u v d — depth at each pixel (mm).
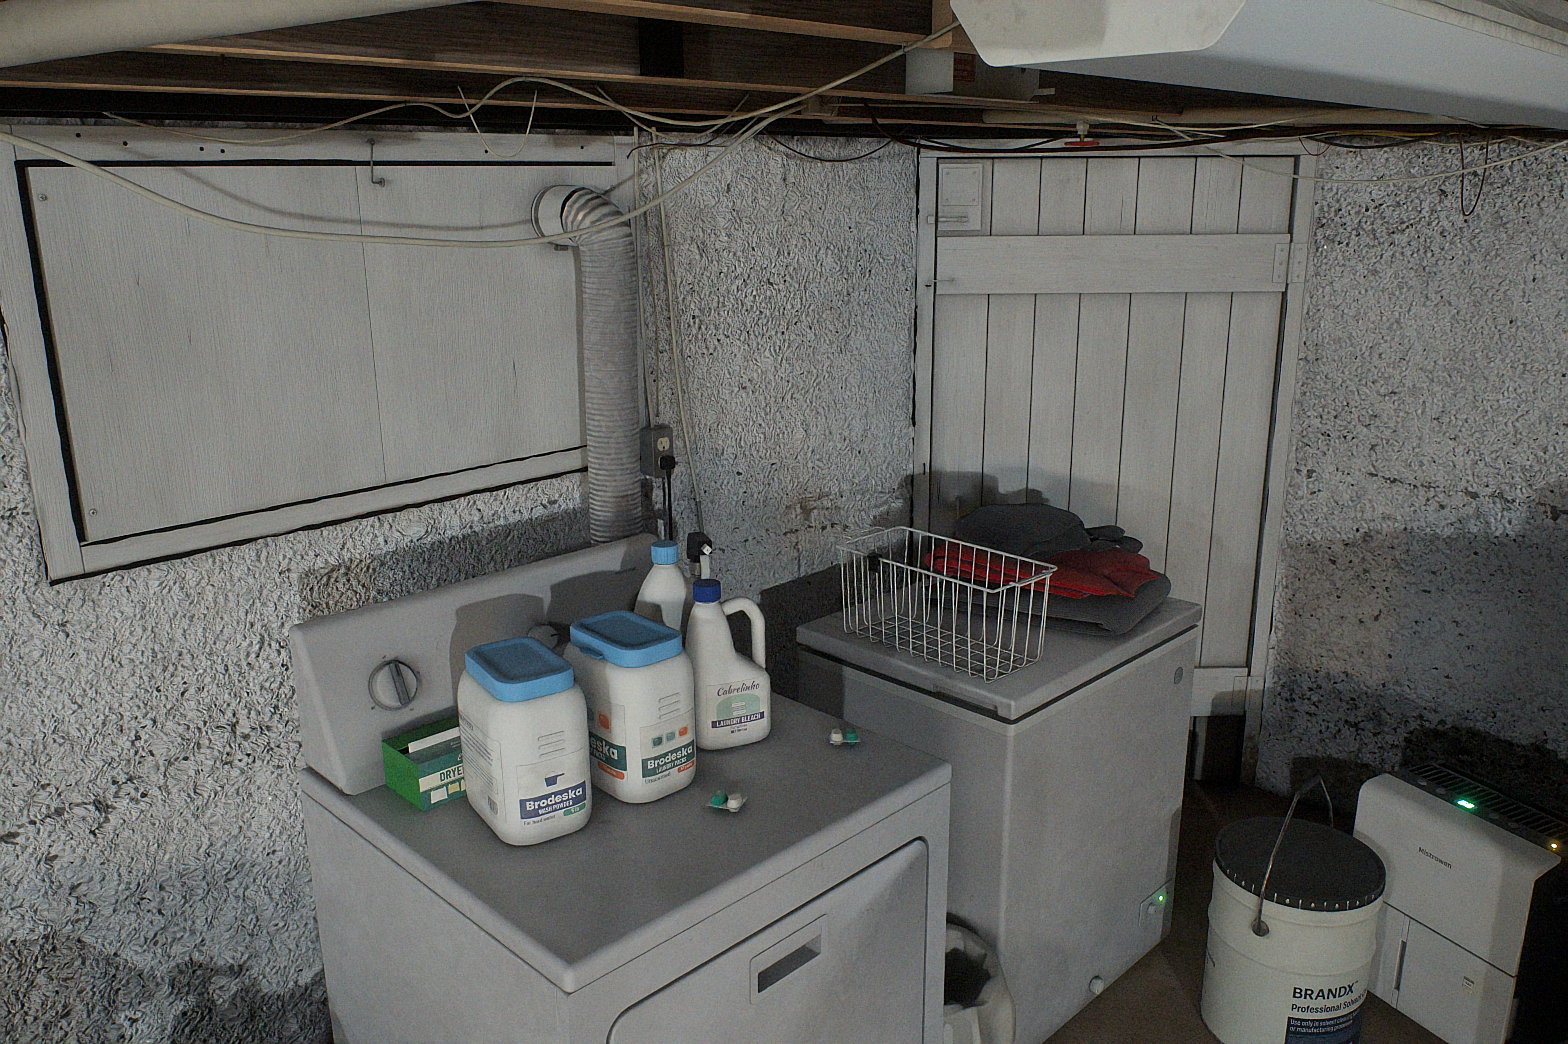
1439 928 2448
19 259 1712
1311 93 641
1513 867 2291
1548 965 2359
